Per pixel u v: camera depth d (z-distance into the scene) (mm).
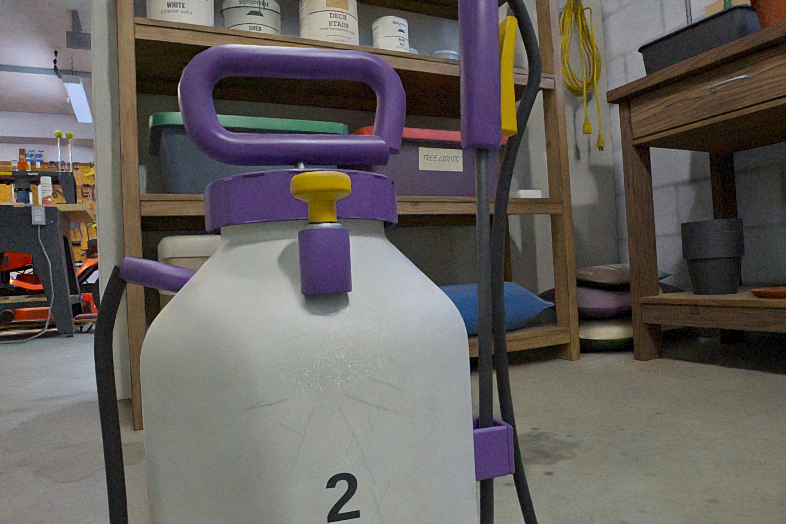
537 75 348
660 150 2163
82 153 6382
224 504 214
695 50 1552
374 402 219
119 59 1177
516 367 1670
